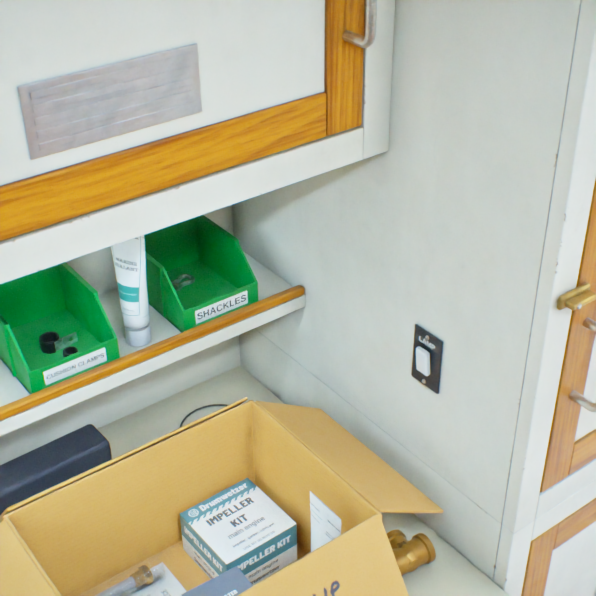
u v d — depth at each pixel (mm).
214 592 986
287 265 1252
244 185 905
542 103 815
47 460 1164
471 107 885
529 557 1113
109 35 758
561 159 820
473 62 863
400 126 975
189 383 1419
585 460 1086
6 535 968
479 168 904
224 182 889
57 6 722
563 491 1087
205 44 815
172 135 837
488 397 1011
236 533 1097
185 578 1122
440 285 1011
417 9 897
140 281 1099
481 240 936
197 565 1138
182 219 879
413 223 1012
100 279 1238
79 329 1174
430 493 1165
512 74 831
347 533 954
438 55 896
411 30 914
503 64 836
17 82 730
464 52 868
